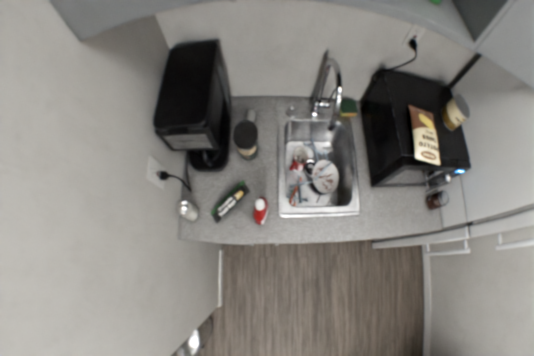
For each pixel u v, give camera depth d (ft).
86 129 1.087
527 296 1.670
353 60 2.495
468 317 3.162
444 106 2.157
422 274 5.214
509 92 1.328
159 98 1.904
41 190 0.717
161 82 1.963
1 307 0.372
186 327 2.769
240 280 5.331
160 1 0.847
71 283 0.890
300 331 4.972
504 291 2.267
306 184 3.471
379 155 2.587
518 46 0.672
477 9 0.745
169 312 2.283
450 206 2.533
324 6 1.858
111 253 1.344
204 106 1.864
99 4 0.750
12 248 0.497
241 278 5.345
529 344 1.350
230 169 2.954
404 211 2.776
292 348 4.854
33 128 0.647
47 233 0.745
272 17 2.021
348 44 2.271
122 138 1.525
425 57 2.185
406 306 5.001
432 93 2.295
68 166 0.933
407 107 2.217
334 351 4.793
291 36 2.245
